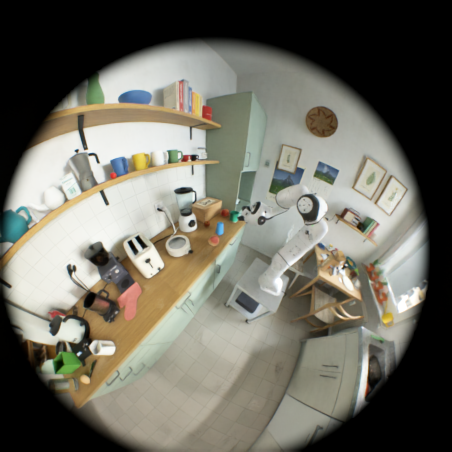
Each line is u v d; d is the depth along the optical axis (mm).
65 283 322
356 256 864
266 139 841
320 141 523
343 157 463
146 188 623
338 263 700
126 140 335
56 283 266
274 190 1220
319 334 949
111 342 314
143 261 512
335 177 648
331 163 592
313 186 880
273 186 1194
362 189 479
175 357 878
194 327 1143
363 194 492
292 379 620
